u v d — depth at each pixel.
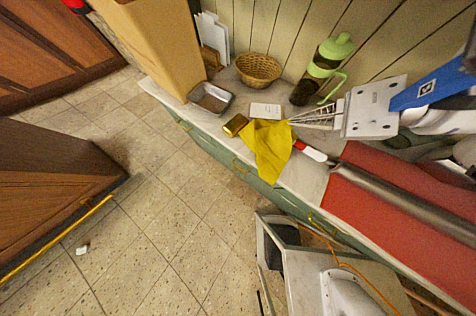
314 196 0.323
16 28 1.247
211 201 1.123
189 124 0.555
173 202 1.118
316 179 0.342
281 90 0.485
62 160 0.873
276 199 0.743
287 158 0.357
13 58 1.302
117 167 1.218
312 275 0.400
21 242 0.872
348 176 0.307
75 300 0.900
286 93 0.478
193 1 0.476
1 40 1.240
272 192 0.631
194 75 0.402
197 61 0.381
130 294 0.897
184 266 0.944
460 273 0.277
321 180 0.341
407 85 0.339
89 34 1.494
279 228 0.836
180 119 0.579
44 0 1.272
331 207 0.313
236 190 1.165
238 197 1.140
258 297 0.853
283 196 0.515
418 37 0.286
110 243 1.005
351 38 0.328
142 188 1.167
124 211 1.090
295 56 0.422
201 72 0.416
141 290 0.902
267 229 0.635
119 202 1.119
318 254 0.420
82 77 1.601
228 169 1.151
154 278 0.922
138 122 1.475
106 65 1.693
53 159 0.838
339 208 0.312
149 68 0.398
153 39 0.273
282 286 0.911
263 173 0.346
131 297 0.892
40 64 1.391
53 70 1.452
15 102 1.467
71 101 1.578
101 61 1.649
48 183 0.774
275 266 0.759
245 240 1.008
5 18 1.208
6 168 0.646
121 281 0.922
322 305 0.378
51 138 1.022
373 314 0.327
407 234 0.297
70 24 1.394
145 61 0.369
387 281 0.405
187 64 0.362
